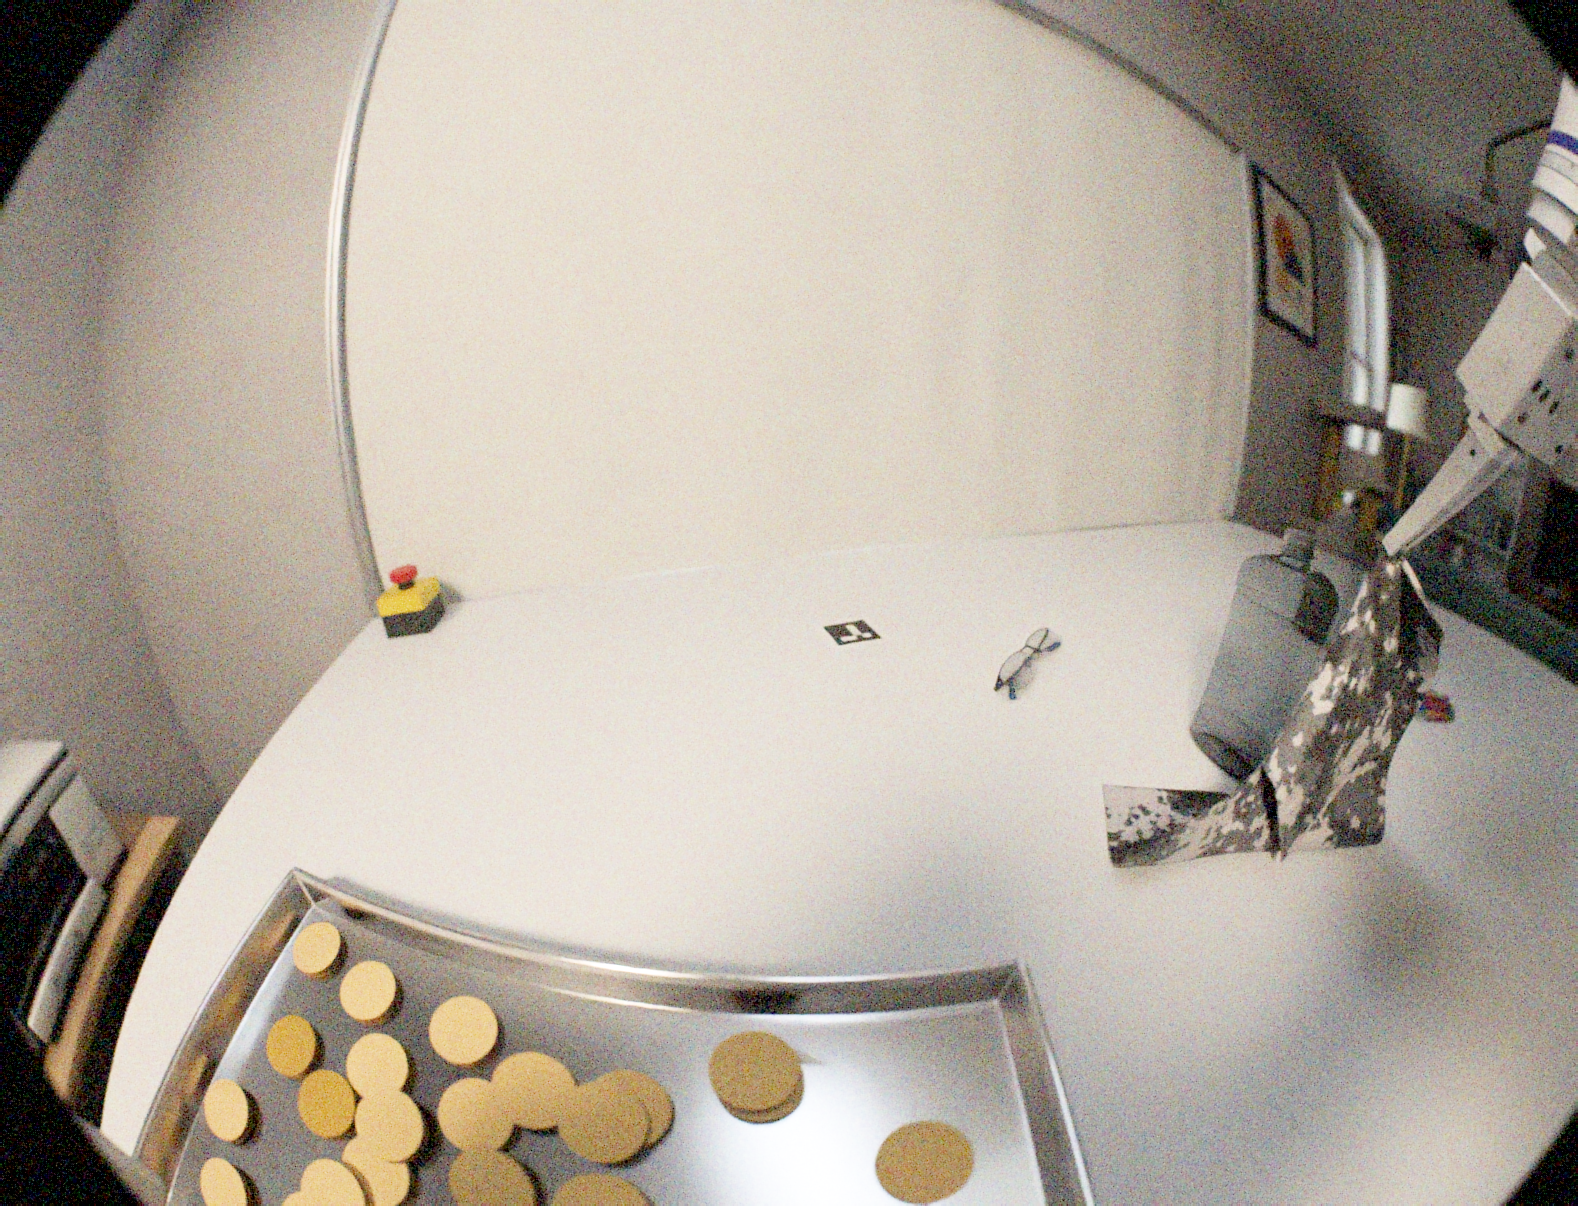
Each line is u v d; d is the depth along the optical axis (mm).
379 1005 142
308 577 621
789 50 478
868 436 762
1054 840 283
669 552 724
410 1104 101
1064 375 833
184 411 402
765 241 599
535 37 357
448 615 588
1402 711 196
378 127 329
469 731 371
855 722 407
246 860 187
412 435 534
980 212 671
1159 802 297
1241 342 974
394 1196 57
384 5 203
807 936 231
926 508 836
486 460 588
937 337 732
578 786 327
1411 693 188
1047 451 882
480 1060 138
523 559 653
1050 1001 185
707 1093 149
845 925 237
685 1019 183
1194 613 593
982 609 610
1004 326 759
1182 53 704
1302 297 1174
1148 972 187
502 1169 91
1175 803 294
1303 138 936
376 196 380
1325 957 154
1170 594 656
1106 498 979
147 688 441
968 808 315
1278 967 163
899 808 318
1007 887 254
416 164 386
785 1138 132
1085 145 664
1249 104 822
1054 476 905
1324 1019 122
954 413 792
